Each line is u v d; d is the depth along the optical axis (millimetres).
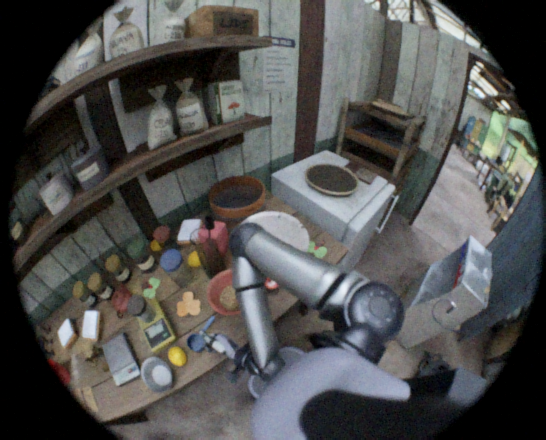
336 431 51
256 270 376
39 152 212
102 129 402
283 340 1177
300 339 1180
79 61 145
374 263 1624
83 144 368
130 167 388
